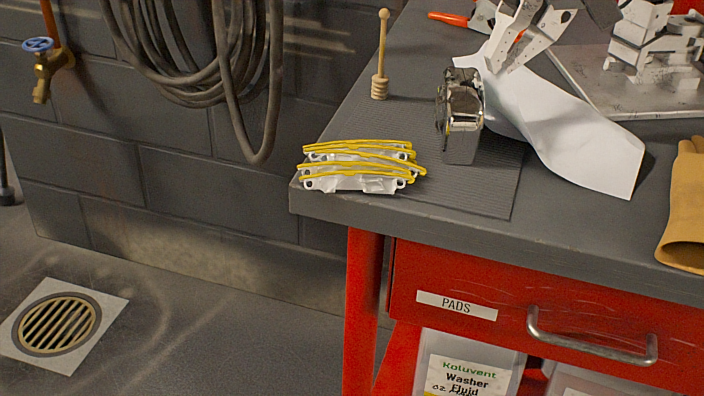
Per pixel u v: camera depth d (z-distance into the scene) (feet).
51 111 5.255
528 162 2.404
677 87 2.786
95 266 5.990
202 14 4.319
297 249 5.309
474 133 2.269
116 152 5.299
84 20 4.637
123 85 4.872
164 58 4.349
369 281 2.613
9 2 4.748
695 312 2.176
